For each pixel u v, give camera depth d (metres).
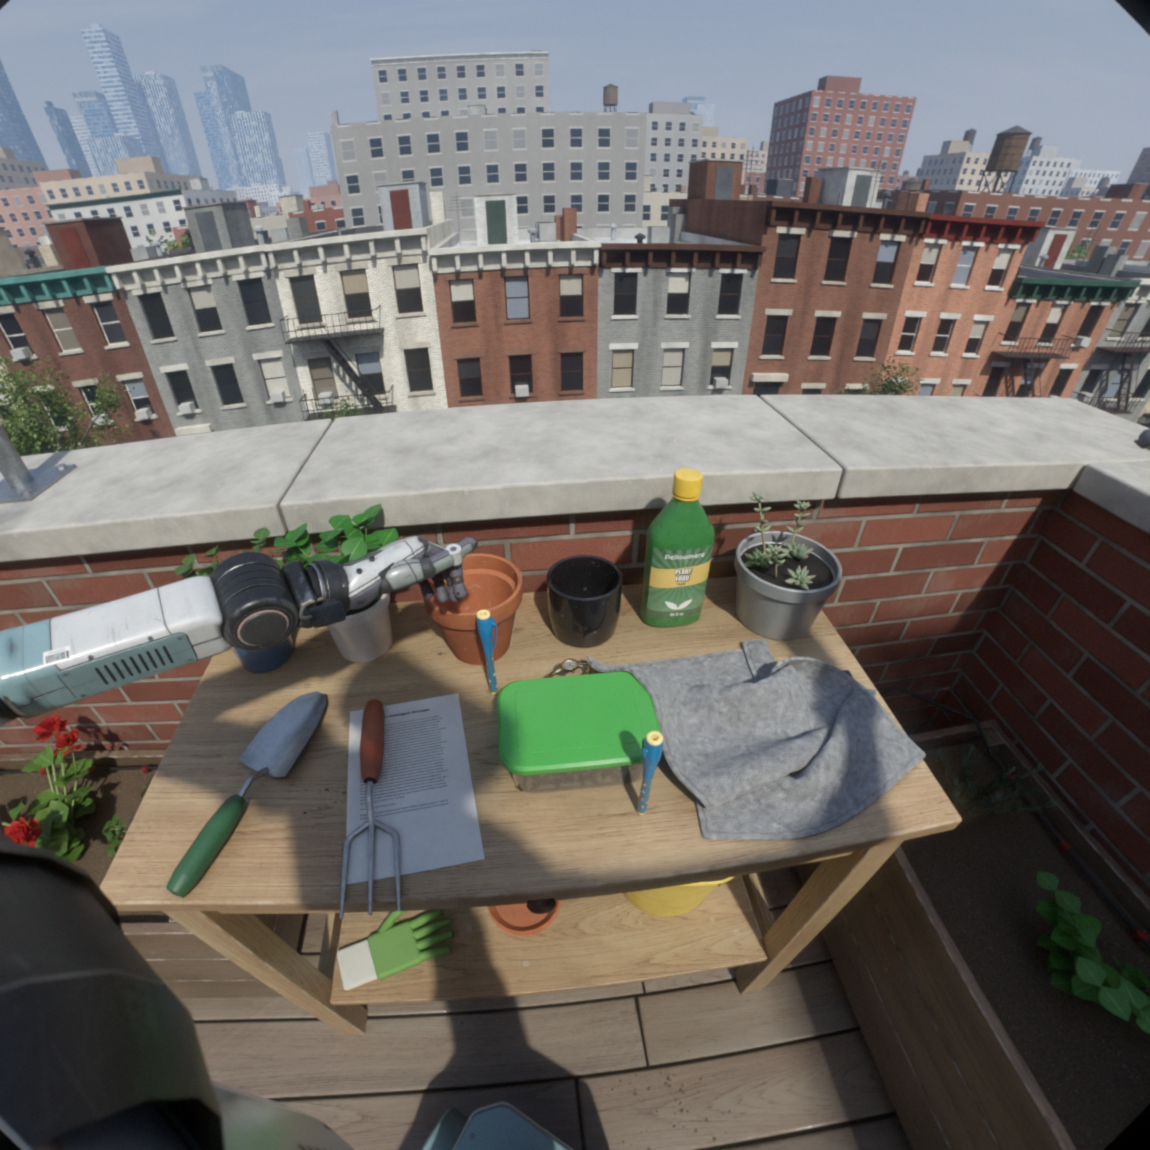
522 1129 0.766
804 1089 0.937
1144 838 0.808
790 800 0.587
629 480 0.806
